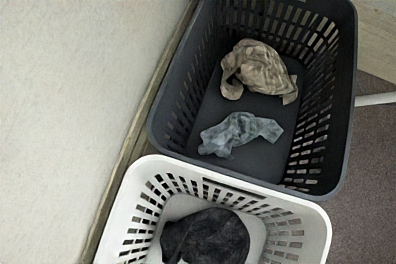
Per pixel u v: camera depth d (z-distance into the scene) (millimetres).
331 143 428
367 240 551
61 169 261
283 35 648
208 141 579
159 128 436
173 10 446
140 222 464
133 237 447
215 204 593
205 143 591
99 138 332
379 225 560
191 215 503
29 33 163
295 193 359
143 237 501
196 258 484
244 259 538
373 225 562
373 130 641
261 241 563
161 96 412
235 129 584
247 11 619
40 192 232
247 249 536
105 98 316
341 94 444
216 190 607
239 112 629
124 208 382
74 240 330
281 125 649
